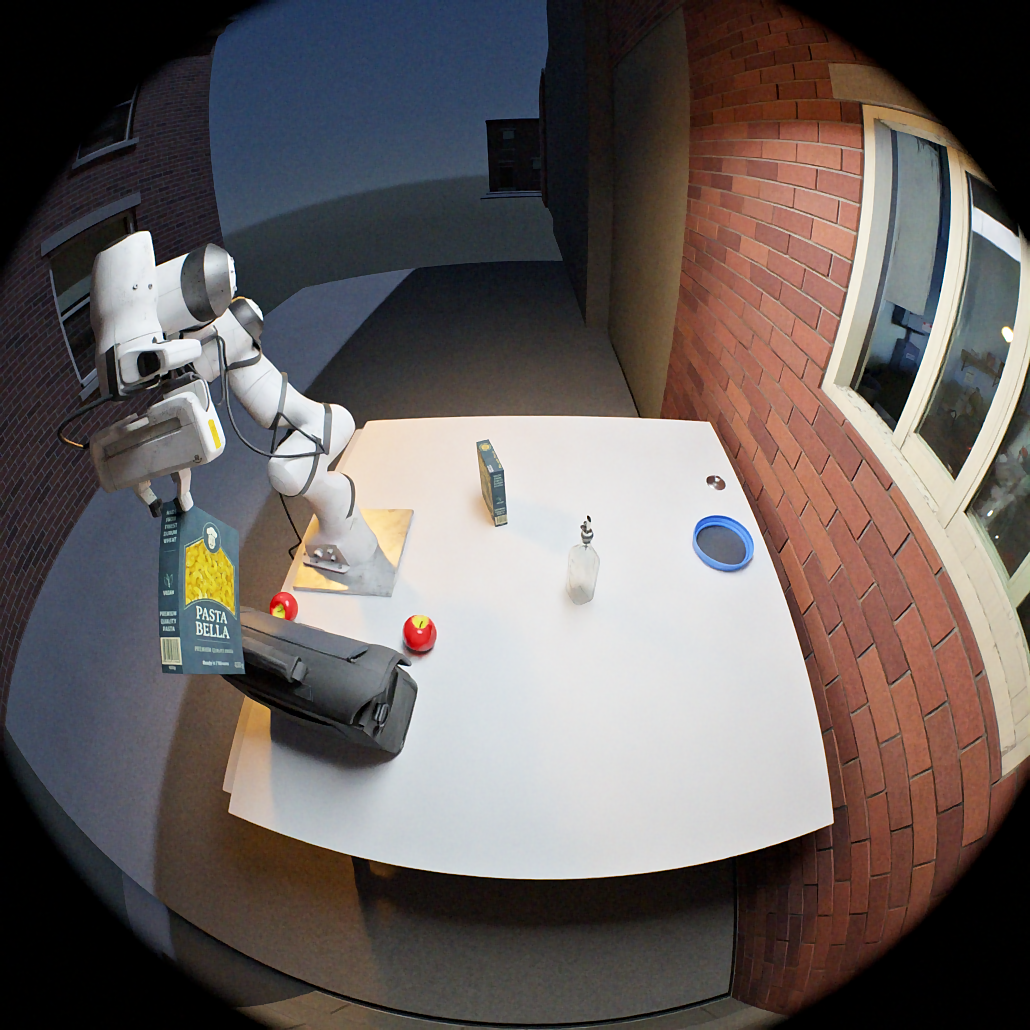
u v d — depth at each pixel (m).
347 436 0.918
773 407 1.111
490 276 5.518
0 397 1.079
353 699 0.567
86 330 2.205
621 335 3.296
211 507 2.329
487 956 0.801
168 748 1.221
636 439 1.436
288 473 0.780
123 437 0.301
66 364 1.921
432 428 1.514
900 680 0.535
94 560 1.988
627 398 2.983
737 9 0.358
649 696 0.821
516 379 3.203
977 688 0.315
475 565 1.083
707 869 0.982
